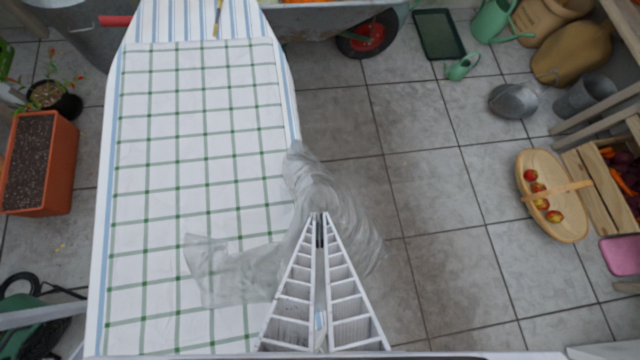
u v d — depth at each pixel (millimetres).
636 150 1511
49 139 1221
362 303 106
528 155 1469
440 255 1362
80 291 1179
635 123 1233
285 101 548
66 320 1054
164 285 426
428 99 1649
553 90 1757
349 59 1693
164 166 485
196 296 426
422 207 1432
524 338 1278
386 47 1614
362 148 1505
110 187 466
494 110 1608
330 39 1728
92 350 394
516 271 1371
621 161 1432
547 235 1445
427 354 57
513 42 1857
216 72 554
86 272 1204
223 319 415
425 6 1847
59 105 1303
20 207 1122
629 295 1383
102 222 448
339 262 135
